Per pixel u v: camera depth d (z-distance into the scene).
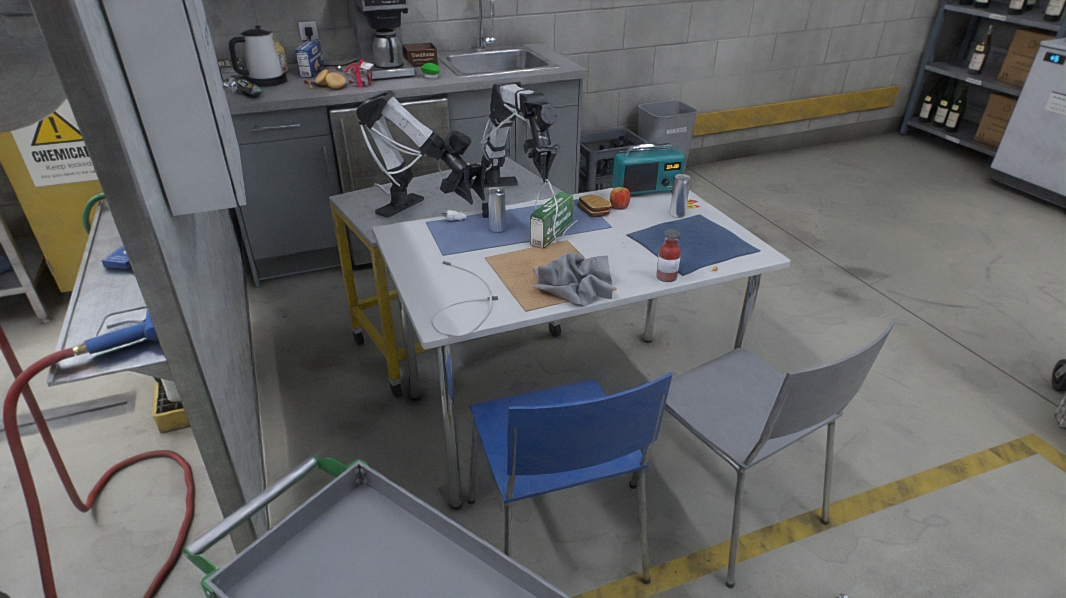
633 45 4.161
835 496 2.340
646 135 4.281
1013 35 4.808
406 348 2.589
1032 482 2.403
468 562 1.275
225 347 1.981
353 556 1.286
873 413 2.685
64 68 1.073
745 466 1.853
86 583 2.061
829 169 4.739
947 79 5.285
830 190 4.446
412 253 2.219
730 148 4.844
